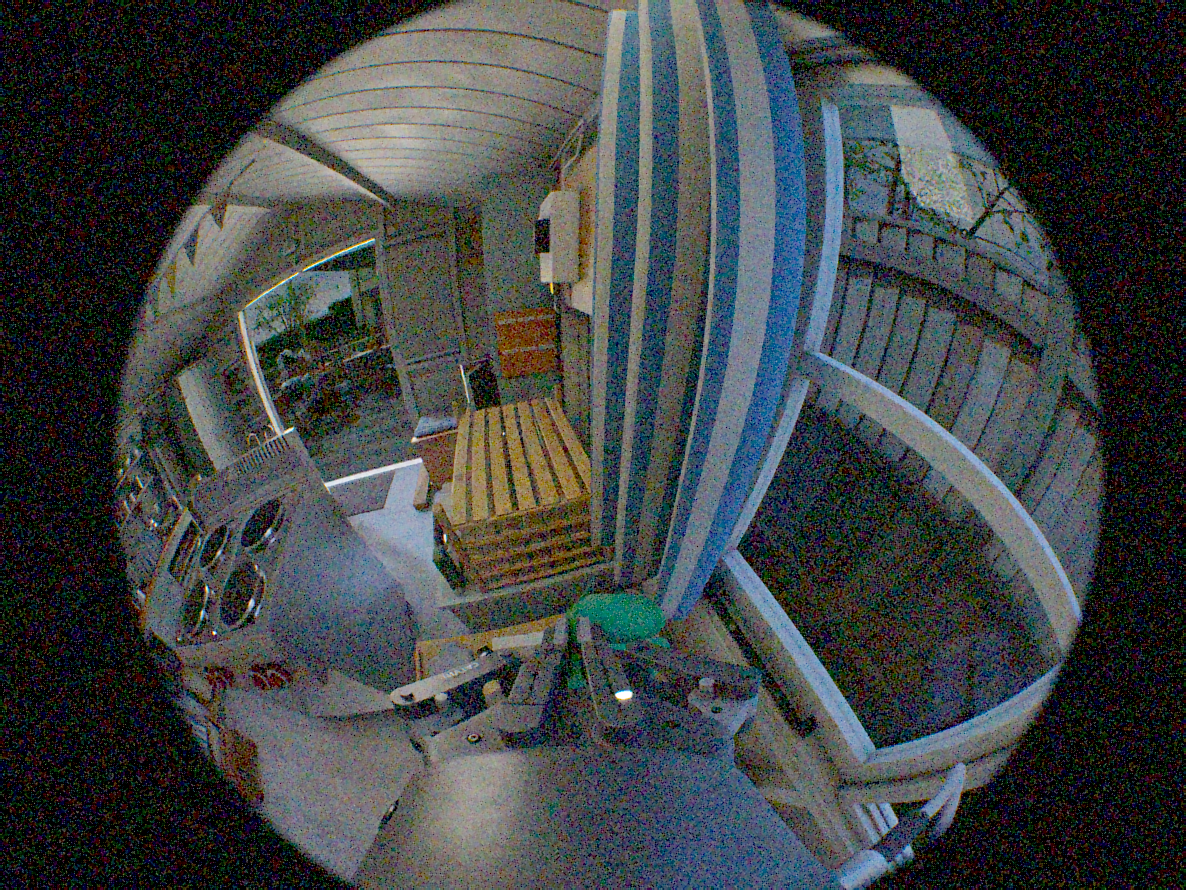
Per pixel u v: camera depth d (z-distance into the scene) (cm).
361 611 70.3
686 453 18.7
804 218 8.6
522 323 79.0
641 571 37.8
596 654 10.2
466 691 7.3
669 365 20.3
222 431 82.3
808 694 20.9
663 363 20.1
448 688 6.8
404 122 20.9
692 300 17.2
